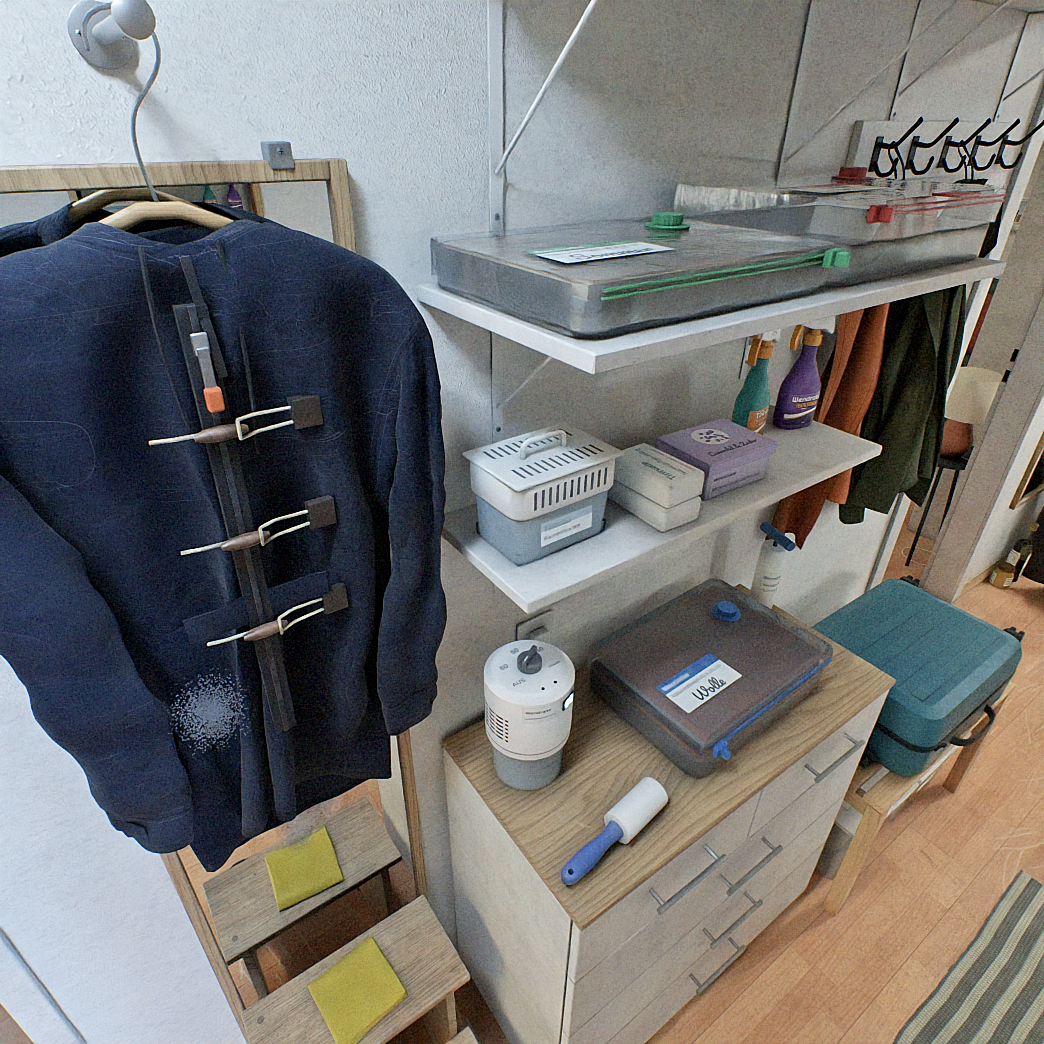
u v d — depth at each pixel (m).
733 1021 1.553
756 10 0.944
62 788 0.838
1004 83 1.398
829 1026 1.546
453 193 0.800
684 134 0.965
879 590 1.876
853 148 1.183
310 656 0.883
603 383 1.088
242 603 0.721
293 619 0.846
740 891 1.371
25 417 0.558
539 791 1.118
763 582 1.460
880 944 1.701
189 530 0.713
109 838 0.911
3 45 0.530
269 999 1.165
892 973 1.643
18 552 0.572
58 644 0.620
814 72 1.063
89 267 0.530
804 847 1.535
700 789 1.125
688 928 1.265
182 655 0.781
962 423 2.825
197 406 0.611
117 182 0.592
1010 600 2.930
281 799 0.889
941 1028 1.541
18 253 0.514
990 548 2.947
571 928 0.978
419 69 0.718
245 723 0.802
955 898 1.804
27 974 0.910
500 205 0.837
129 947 1.017
